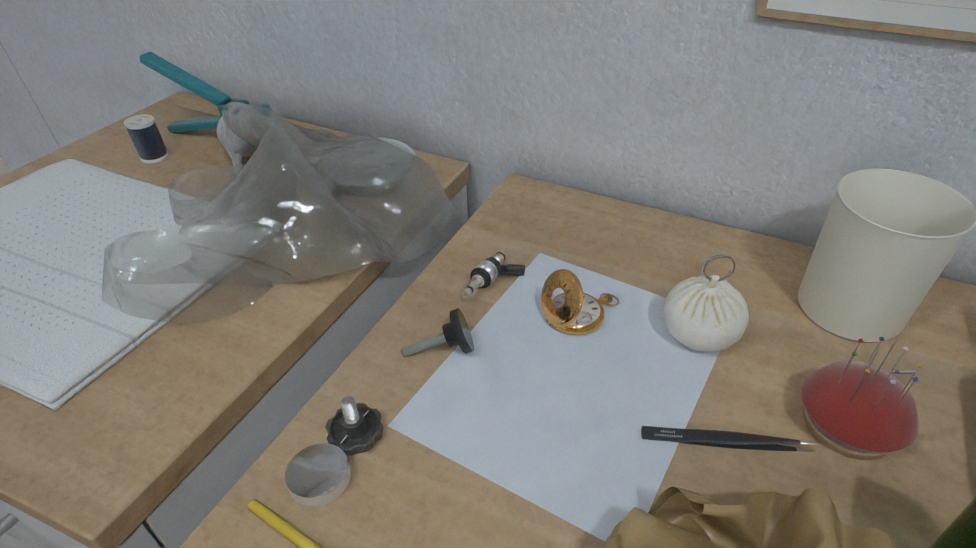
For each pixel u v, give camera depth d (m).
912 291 0.467
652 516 0.359
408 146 0.691
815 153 0.553
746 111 0.555
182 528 0.456
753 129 0.563
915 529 0.389
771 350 0.500
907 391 0.397
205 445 0.446
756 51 0.522
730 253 0.593
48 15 0.879
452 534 0.382
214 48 0.783
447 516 0.391
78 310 0.514
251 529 0.384
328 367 0.574
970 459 0.427
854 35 0.487
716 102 0.562
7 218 0.609
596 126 0.626
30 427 0.440
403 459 0.422
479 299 0.542
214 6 0.741
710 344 0.474
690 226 0.625
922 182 0.490
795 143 0.555
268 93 0.791
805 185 0.574
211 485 0.472
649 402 0.459
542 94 0.629
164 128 0.771
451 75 0.661
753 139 0.568
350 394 0.463
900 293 0.467
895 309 0.479
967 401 0.464
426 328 0.515
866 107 0.514
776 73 0.526
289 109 0.793
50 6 0.865
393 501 0.399
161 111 0.805
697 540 0.354
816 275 0.506
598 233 0.615
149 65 0.700
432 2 0.618
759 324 0.522
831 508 0.345
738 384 0.473
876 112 0.513
